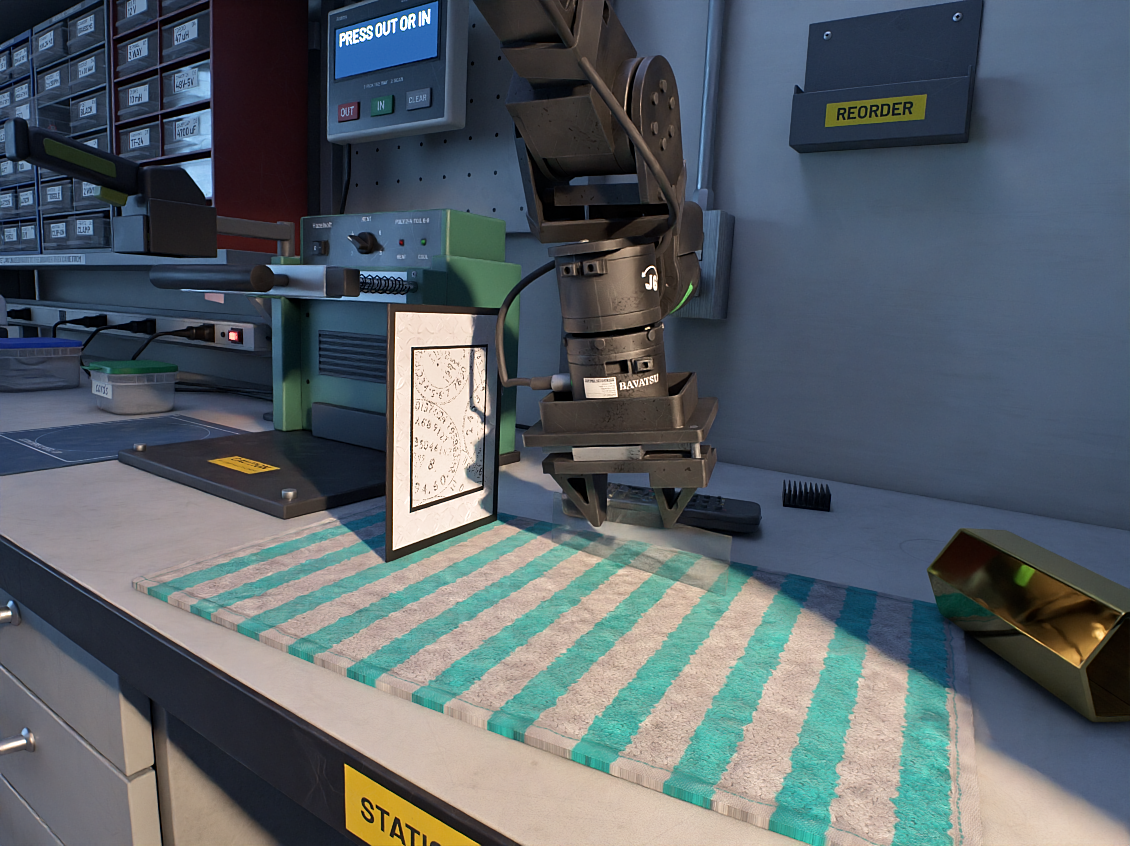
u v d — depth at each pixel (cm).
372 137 90.9
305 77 105.9
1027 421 64.6
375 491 59.2
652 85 34.6
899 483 71.5
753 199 76.6
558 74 31.5
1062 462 63.3
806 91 71.9
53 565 41.3
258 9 98.1
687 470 38.3
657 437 38.3
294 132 105.7
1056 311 62.3
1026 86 61.6
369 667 31.1
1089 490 62.4
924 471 70.0
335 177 107.8
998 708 30.7
